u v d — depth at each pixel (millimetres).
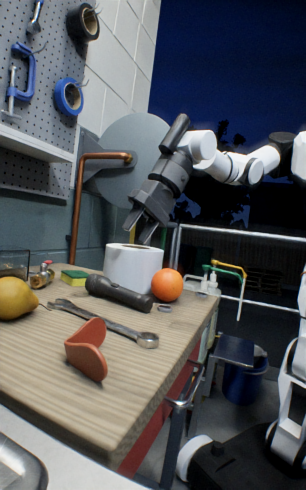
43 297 508
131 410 224
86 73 892
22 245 754
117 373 281
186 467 912
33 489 114
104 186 923
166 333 408
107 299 547
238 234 1854
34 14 594
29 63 628
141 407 230
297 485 750
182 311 527
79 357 270
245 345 1306
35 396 223
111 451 179
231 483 768
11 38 576
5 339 319
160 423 392
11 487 112
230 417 1384
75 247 912
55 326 382
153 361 317
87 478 132
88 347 256
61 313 437
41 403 216
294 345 852
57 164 806
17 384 236
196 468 868
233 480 781
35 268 760
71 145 851
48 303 458
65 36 737
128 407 228
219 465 828
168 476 705
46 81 708
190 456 915
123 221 1303
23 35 605
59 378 257
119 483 131
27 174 706
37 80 679
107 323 399
